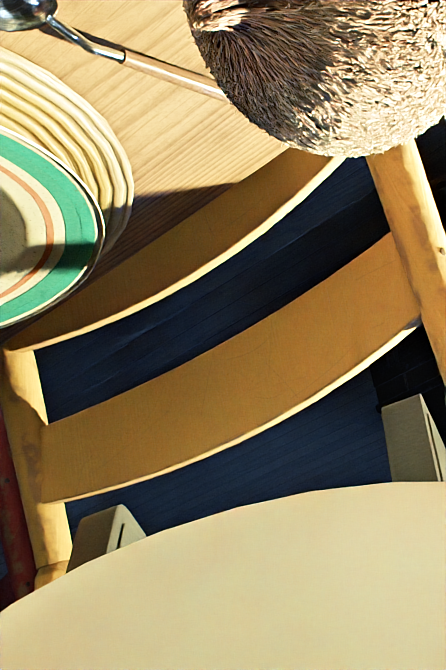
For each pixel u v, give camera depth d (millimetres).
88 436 788
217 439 721
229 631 58
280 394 690
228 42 353
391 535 63
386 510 66
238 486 3858
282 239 2196
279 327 700
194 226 745
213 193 608
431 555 61
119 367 2632
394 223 617
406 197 613
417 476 88
